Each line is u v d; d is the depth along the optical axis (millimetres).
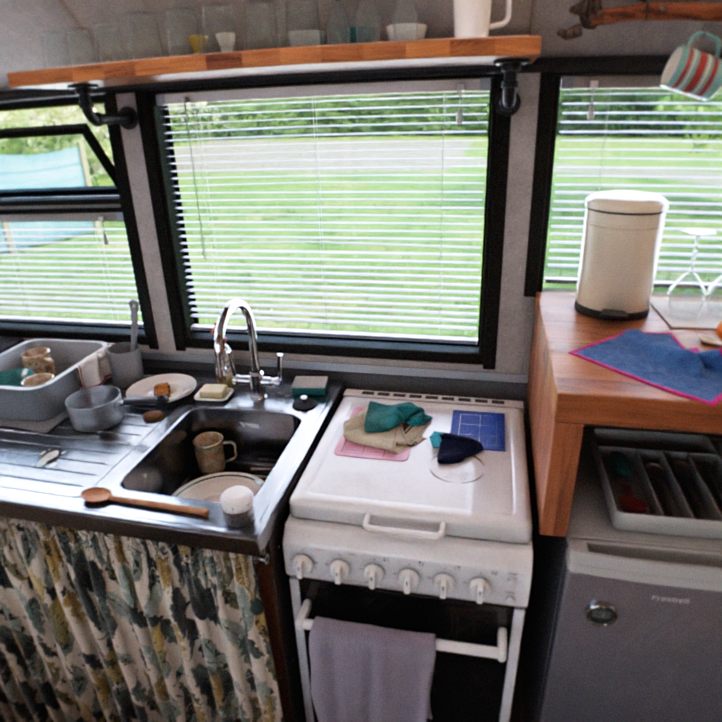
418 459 1299
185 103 1476
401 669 1156
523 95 1297
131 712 1441
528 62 1109
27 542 1242
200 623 1202
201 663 1308
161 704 1386
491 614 1137
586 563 1047
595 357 1069
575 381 983
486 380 1598
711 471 1208
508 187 1385
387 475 1246
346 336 1660
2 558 1270
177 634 1225
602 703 1176
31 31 1333
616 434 1361
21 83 1254
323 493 1194
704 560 1029
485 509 1128
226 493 1099
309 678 1341
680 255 1378
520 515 1104
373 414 1463
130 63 1188
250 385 1583
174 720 1429
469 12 1041
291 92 1419
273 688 1272
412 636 1122
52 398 1508
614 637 1097
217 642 1257
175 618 1202
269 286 1654
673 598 1026
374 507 1144
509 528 1084
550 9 1132
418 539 1121
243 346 1732
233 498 1084
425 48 1060
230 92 1450
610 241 1197
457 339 1594
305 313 1672
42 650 1390
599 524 1114
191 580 1168
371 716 1239
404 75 1326
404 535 1133
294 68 1192
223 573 1148
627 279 1212
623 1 1090
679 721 1149
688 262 1385
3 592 1336
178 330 1752
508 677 1197
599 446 1300
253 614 1090
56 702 1517
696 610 1027
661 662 1094
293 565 1158
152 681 1347
